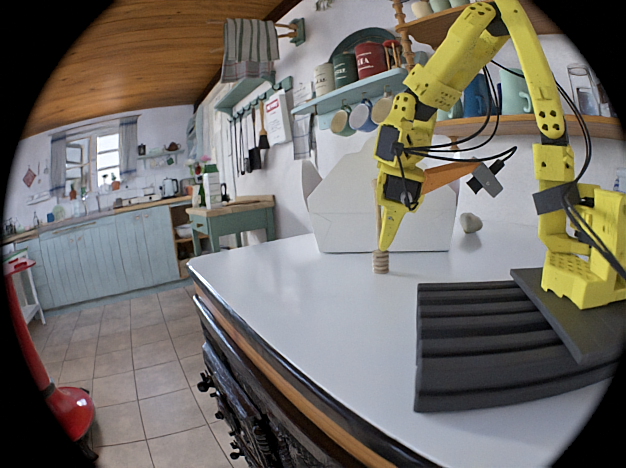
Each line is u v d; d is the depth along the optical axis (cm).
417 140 26.9
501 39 18.1
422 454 9.6
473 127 50.5
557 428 7.8
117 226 219.6
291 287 32.5
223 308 29.0
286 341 21.1
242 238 207.6
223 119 215.9
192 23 121.7
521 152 53.8
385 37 74.1
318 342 20.7
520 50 14.1
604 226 11.3
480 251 39.4
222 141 226.5
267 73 110.1
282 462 28.1
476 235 49.8
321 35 99.1
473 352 12.6
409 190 28.1
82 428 63.7
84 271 201.4
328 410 14.7
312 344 20.5
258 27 96.6
